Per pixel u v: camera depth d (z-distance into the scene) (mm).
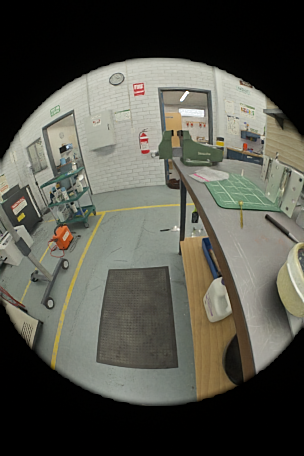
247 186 352
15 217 1447
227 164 616
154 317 851
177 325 795
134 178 2670
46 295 838
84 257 1369
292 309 67
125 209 2095
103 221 1896
